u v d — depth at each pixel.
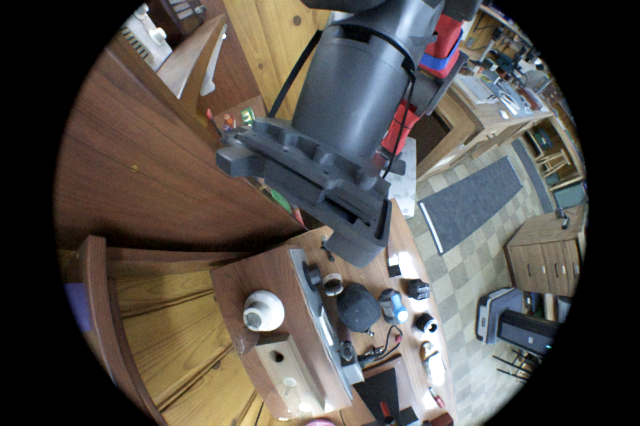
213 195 0.148
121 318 0.106
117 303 0.111
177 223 0.163
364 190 0.054
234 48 0.390
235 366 0.300
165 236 0.178
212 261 0.279
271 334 0.242
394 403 0.195
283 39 0.458
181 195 0.121
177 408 0.092
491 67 0.561
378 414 0.180
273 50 0.495
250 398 0.258
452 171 1.321
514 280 0.886
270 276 0.274
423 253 1.142
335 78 0.052
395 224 0.466
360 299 0.304
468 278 1.030
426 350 0.337
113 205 0.074
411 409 0.174
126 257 0.101
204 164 0.103
